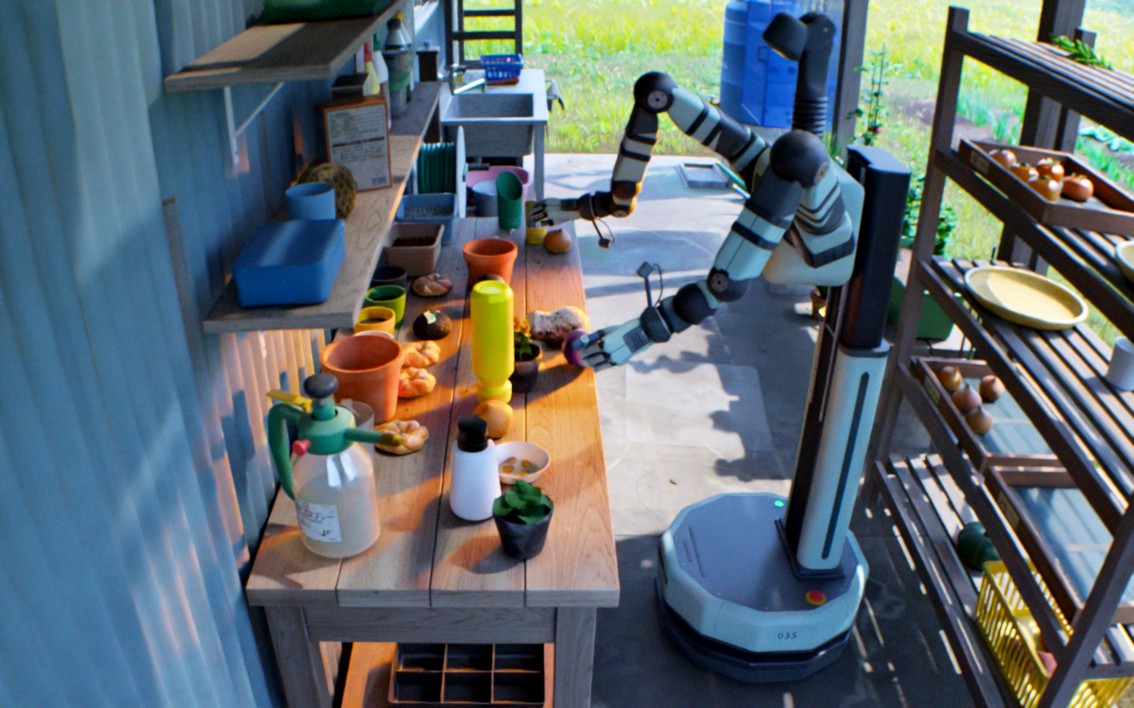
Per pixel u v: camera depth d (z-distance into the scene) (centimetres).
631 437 319.8
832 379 197.1
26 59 69.7
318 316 118.2
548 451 167.7
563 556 145.0
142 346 102.1
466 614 147.5
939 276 241.4
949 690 226.7
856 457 204.1
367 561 144.7
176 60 104.8
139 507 105.7
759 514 244.7
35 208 77.0
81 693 88.9
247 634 146.4
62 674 86.1
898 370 257.4
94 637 92.7
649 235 471.3
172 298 111.4
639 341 151.7
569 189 531.9
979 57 187.0
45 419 82.7
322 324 118.8
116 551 96.3
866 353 187.8
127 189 95.8
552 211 207.2
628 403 337.5
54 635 83.8
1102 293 150.2
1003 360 193.0
